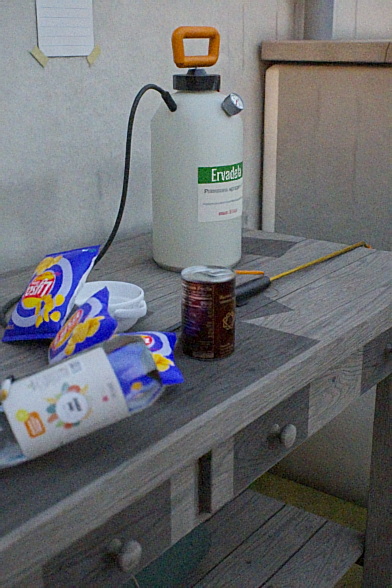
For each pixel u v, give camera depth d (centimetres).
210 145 140.0
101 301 103.2
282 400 105.9
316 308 128.6
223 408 94.3
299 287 139.5
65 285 110.8
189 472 95.2
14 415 77.3
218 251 146.6
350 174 202.0
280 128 210.9
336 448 225.8
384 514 166.9
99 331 94.9
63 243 164.0
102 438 87.2
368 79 192.9
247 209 218.2
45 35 149.8
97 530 82.9
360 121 196.9
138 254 160.6
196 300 105.6
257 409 100.8
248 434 105.2
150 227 185.8
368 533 170.6
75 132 160.9
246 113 209.2
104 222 172.8
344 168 202.6
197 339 107.2
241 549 171.7
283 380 105.0
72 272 111.7
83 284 113.2
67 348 97.3
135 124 175.0
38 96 151.5
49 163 156.8
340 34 242.4
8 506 74.7
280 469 240.2
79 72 158.8
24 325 111.2
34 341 114.9
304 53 199.7
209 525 180.2
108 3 161.7
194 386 100.1
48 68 152.2
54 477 79.5
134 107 132.5
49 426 78.0
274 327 120.3
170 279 144.0
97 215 170.6
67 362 80.6
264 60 207.7
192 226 144.2
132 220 180.2
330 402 124.6
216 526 179.8
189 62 140.3
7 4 141.9
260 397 100.8
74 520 75.7
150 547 91.5
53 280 111.8
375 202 199.8
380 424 162.0
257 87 211.2
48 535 73.1
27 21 146.1
